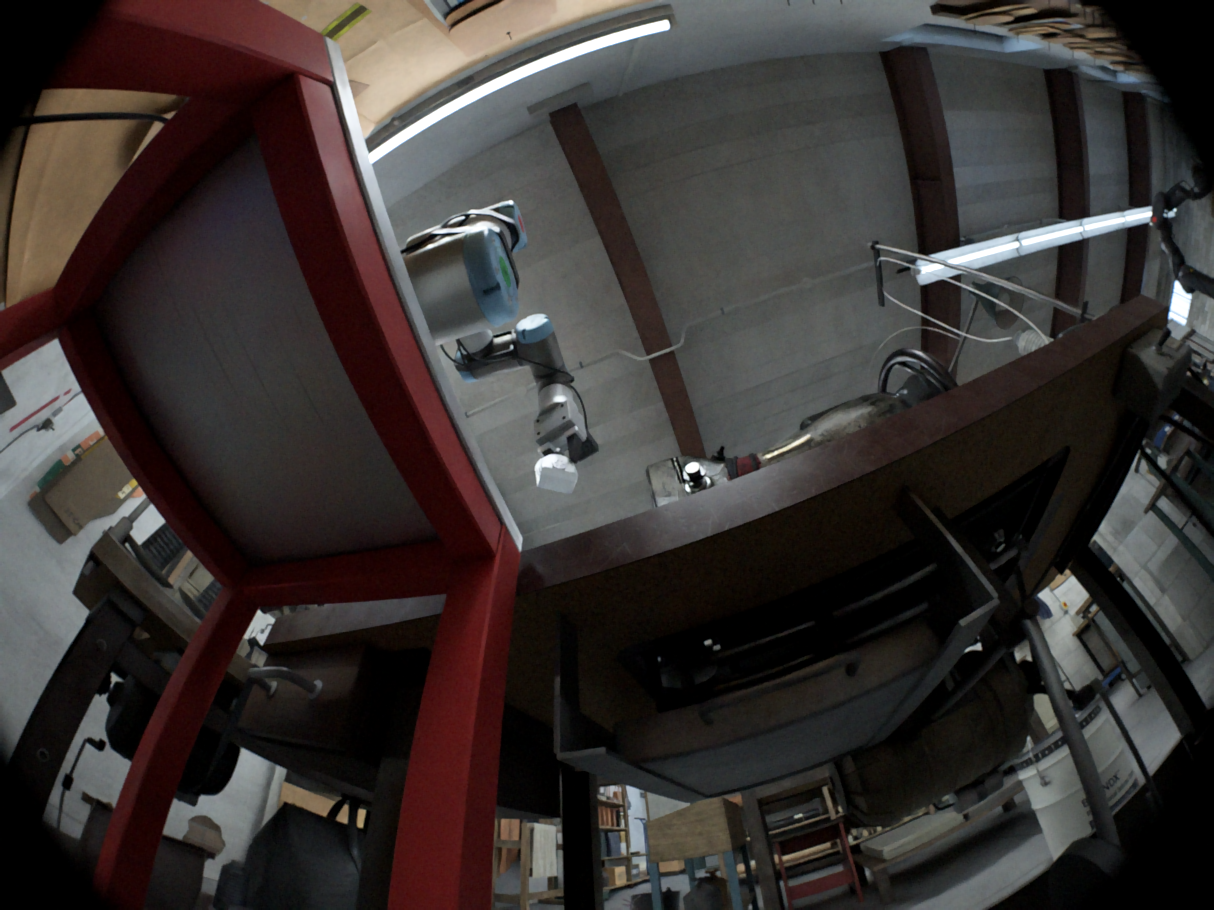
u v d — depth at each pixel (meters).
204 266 0.138
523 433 2.796
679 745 0.208
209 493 0.227
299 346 0.175
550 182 1.886
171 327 0.152
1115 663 1.442
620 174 1.878
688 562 0.243
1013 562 0.338
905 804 0.268
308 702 0.246
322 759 0.236
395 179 1.462
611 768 0.196
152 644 0.385
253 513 0.240
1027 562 0.342
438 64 0.689
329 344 0.176
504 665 0.192
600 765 0.189
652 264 2.188
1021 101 1.190
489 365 0.640
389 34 0.464
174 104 0.247
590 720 0.233
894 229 2.006
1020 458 0.219
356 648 0.284
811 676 0.182
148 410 0.179
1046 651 0.110
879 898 0.751
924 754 0.287
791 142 1.743
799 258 2.164
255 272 0.148
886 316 2.375
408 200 1.855
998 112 1.320
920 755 0.288
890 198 1.885
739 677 0.342
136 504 1.100
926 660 0.175
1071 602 2.366
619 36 0.803
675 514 0.254
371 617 0.286
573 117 1.460
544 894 2.097
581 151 1.561
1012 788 0.722
